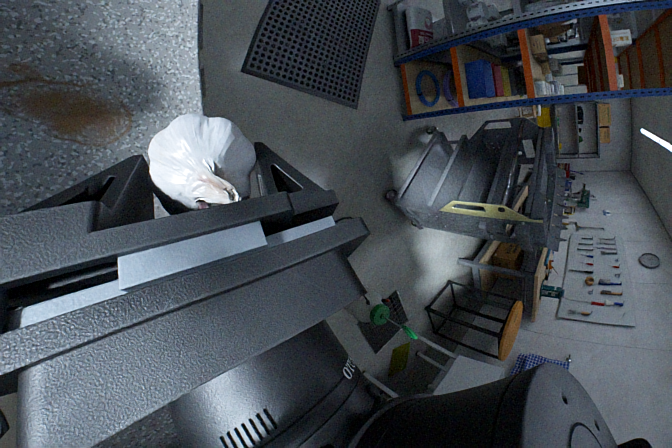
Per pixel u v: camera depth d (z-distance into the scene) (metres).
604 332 1.481
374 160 1.400
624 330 1.407
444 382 0.997
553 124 6.174
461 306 2.102
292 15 0.873
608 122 4.911
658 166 3.099
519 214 0.953
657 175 3.138
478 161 1.553
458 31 1.234
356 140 1.283
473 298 2.286
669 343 1.061
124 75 0.077
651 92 0.776
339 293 0.054
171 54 0.110
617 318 1.554
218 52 0.610
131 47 0.079
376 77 1.418
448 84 1.902
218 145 0.059
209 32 0.561
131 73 0.082
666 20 0.800
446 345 1.780
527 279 1.850
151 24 0.089
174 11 0.104
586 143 5.755
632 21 1.304
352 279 0.061
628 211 3.410
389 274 1.435
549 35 1.551
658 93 0.758
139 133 0.092
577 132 5.368
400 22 1.464
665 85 0.997
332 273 0.057
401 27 1.475
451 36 1.266
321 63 1.056
